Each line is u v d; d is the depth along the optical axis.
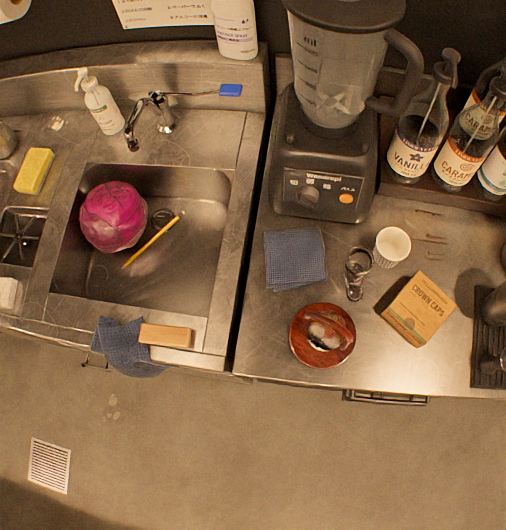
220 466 1.454
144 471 1.462
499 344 0.680
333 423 1.471
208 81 0.773
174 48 0.738
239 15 0.602
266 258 0.751
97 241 0.820
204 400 1.526
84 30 0.718
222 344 0.726
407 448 1.420
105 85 0.805
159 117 0.813
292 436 1.469
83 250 0.888
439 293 0.673
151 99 0.759
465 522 1.306
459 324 0.704
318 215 0.747
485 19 0.541
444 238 0.750
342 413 1.478
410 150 0.632
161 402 1.533
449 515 1.324
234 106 0.845
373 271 0.743
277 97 0.862
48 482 1.459
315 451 1.447
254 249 0.769
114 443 1.498
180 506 1.417
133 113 0.680
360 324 0.719
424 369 0.688
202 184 0.882
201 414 1.512
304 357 0.696
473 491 1.341
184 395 1.536
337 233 0.767
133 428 1.511
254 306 0.741
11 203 0.843
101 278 0.909
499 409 1.422
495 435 1.395
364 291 0.734
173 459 1.471
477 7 0.522
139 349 0.723
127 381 1.563
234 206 0.795
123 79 0.784
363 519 1.357
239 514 1.397
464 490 1.347
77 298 0.768
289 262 0.746
